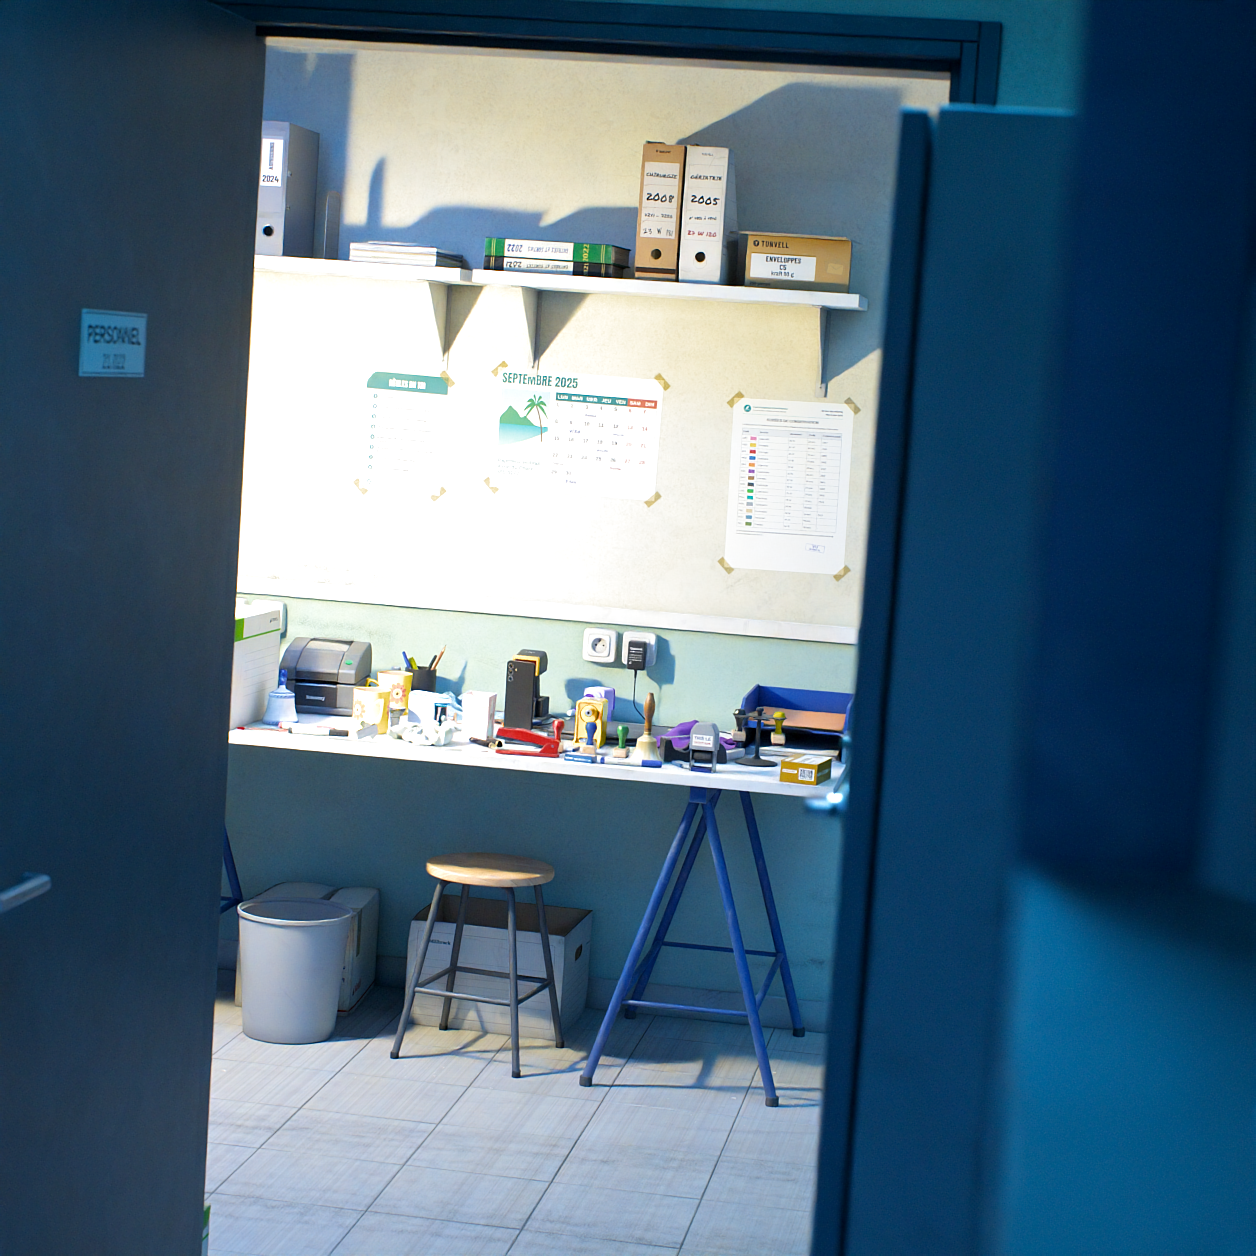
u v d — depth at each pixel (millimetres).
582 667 6613
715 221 6179
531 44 3498
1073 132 535
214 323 3426
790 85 6402
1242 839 1547
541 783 6657
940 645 1564
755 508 6510
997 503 1551
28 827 2926
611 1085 5998
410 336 6603
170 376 3271
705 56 3464
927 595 1562
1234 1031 417
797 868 6577
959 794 1570
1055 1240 309
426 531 6643
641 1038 6434
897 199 1546
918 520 1559
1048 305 1536
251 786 6775
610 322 6523
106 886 3196
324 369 6645
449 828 6705
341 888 6725
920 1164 1595
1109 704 543
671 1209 5142
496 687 6652
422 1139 5486
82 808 3091
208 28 3303
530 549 6607
